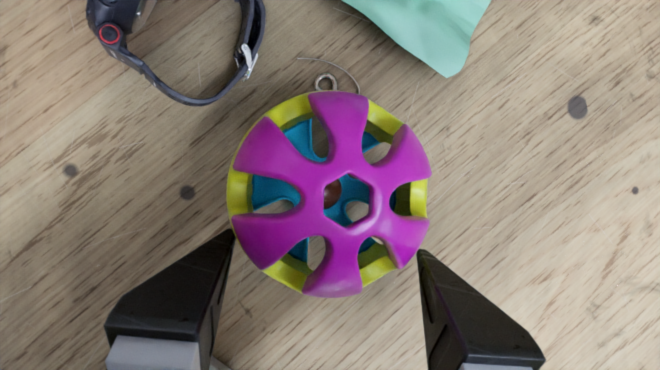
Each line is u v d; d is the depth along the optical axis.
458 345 0.124
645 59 0.236
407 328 0.218
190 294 0.125
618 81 0.233
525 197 0.226
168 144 0.196
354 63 0.209
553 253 0.230
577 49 0.229
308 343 0.209
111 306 0.194
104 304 0.194
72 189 0.190
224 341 0.203
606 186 0.234
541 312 0.230
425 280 0.163
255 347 0.205
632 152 0.236
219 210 0.201
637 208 0.238
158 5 0.193
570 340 0.233
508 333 0.129
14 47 0.184
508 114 0.223
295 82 0.205
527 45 0.224
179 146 0.197
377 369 0.216
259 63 0.202
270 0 0.201
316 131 0.207
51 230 0.189
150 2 0.169
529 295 0.228
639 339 0.241
